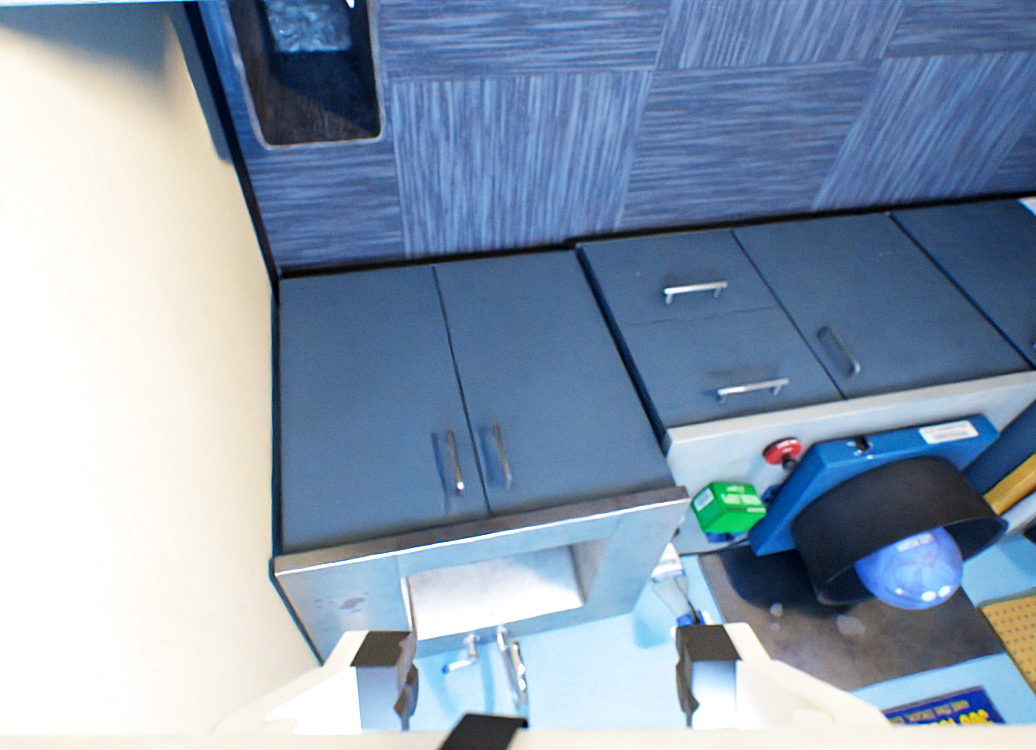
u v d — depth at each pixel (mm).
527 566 1635
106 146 681
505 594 1586
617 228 1859
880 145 1838
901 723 1594
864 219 1861
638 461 1324
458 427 1352
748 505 1484
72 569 493
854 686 1633
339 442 1312
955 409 1477
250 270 1377
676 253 1717
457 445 1324
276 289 1674
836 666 1661
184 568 730
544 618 1593
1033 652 1708
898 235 1822
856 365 1445
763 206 1919
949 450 1474
